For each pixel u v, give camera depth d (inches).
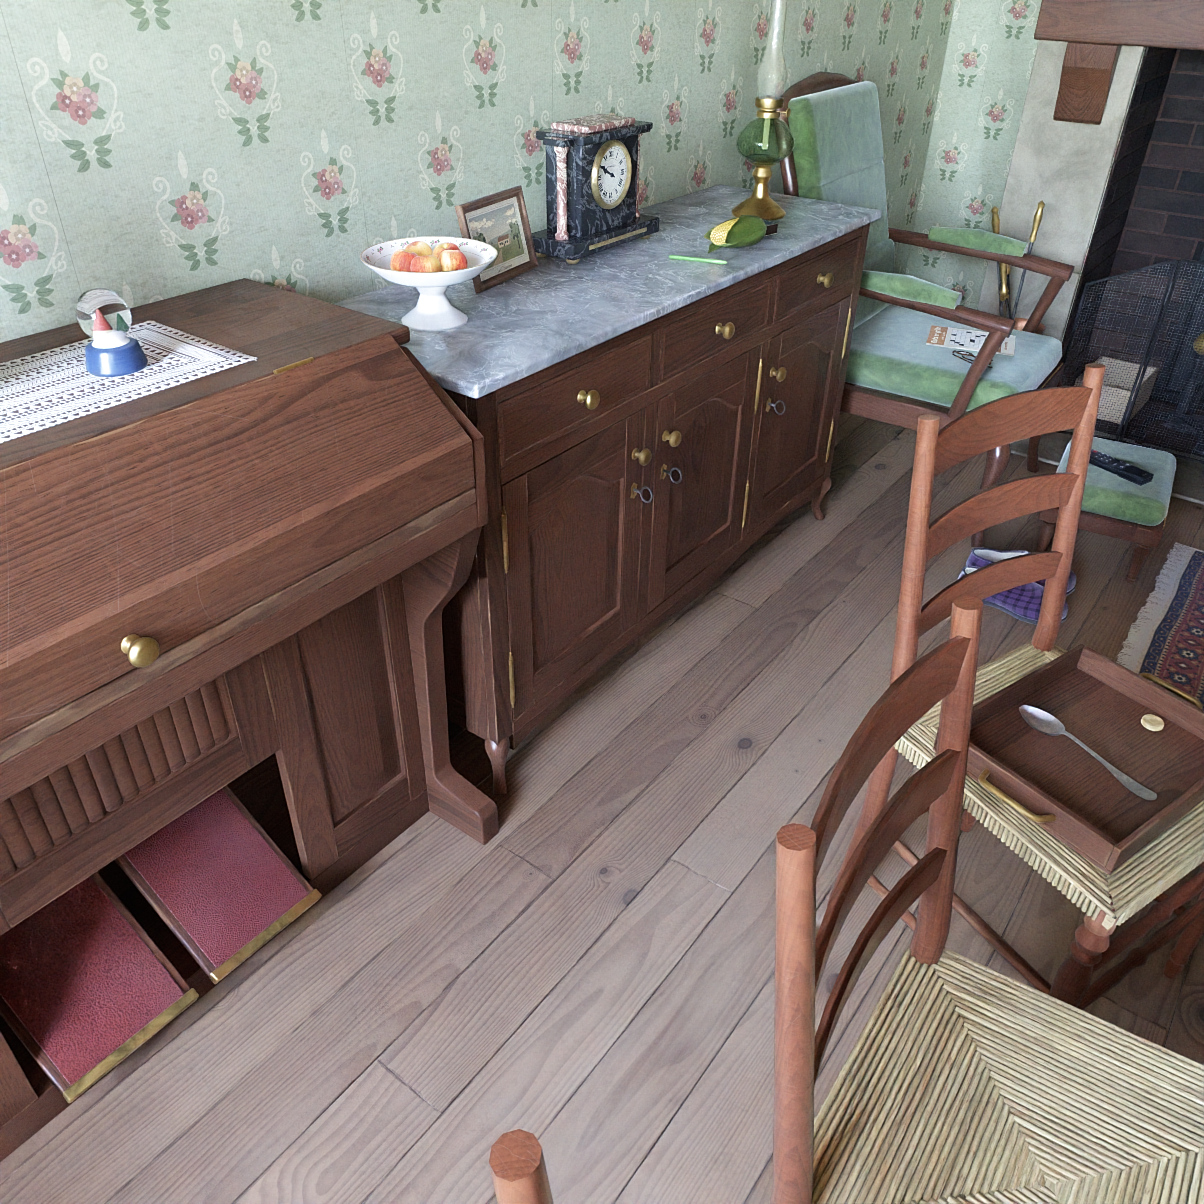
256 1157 52.79
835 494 116.82
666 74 89.98
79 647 38.46
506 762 78.26
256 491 44.91
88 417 43.61
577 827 72.66
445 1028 59.15
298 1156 52.87
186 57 54.81
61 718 38.99
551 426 63.84
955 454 50.40
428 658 64.77
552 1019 59.76
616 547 76.64
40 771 39.05
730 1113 55.12
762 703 84.70
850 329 99.11
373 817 68.35
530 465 63.47
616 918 66.12
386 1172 52.25
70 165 51.91
